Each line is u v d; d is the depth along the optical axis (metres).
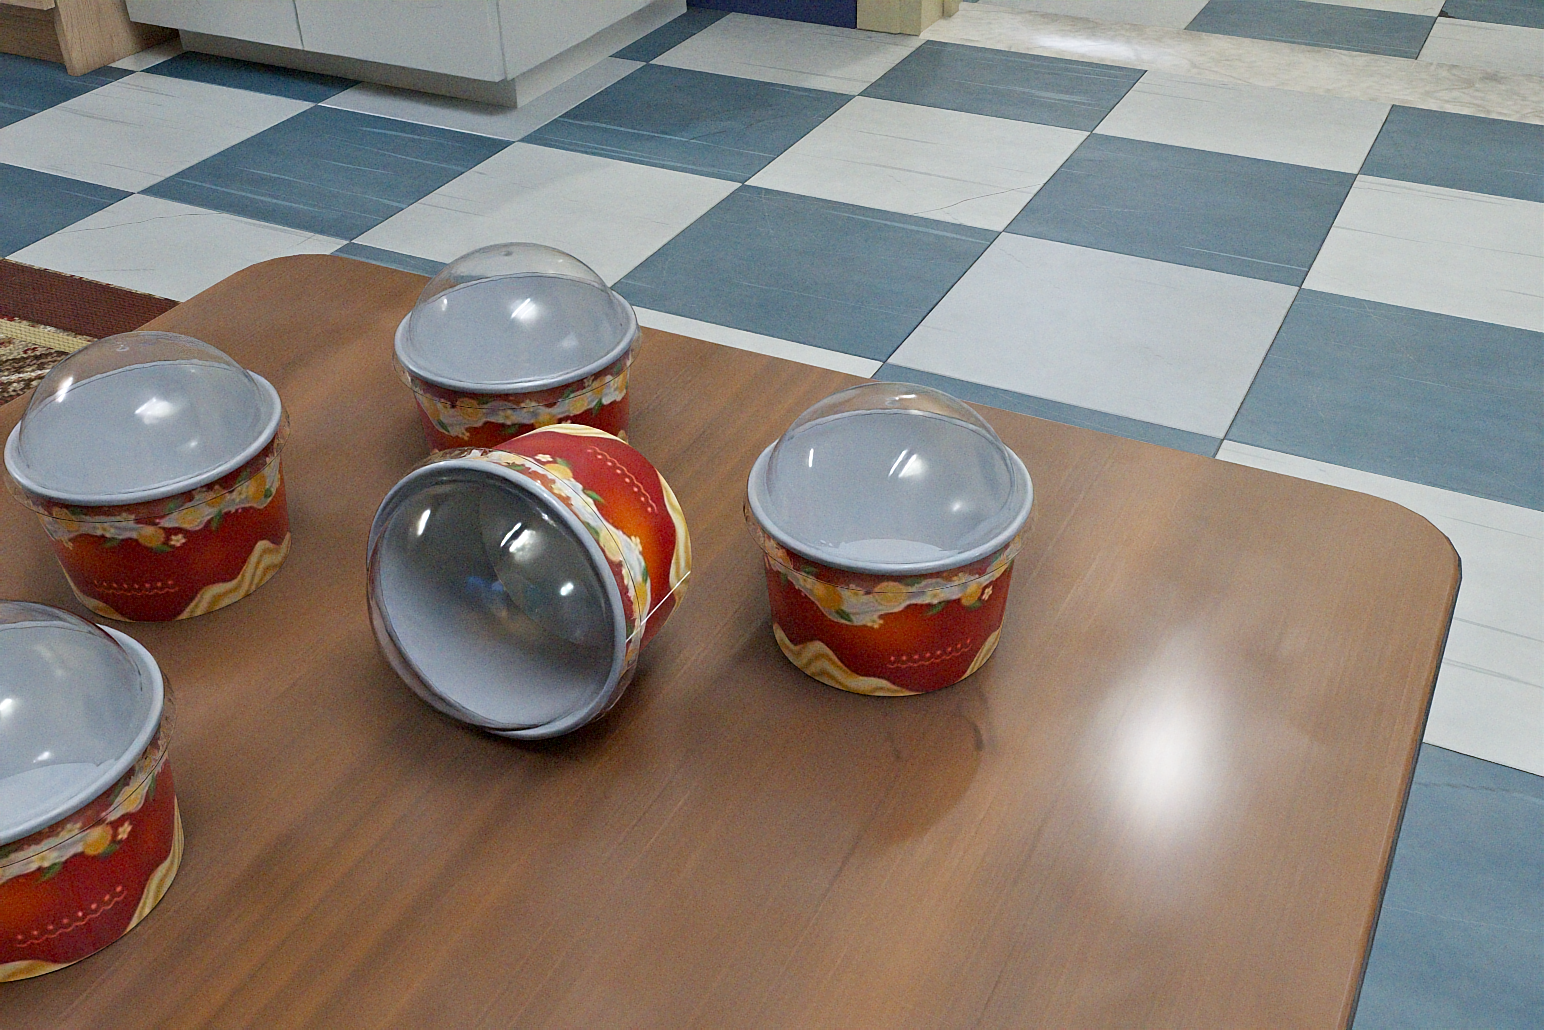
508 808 0.492
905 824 0.483
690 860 0.473
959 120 1.866
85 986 0.439
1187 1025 0.421
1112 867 0.467
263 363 0.731
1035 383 1.355
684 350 0.734
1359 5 2.197
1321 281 1.503
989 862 0.470
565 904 0.460
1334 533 0.604
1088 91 1.938
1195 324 1.437
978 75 1.993
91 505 0.533
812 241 1.598
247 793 0.500
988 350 1.404
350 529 0.619
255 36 1.982
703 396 0.699
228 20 1.989
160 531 0.548
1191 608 0.568
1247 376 1.358
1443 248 1.557
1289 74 1.963
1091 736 0.514
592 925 0.453
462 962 0.443
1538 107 1.854
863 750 0.511
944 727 0.519
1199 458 0.650
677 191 1.709
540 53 1.906
